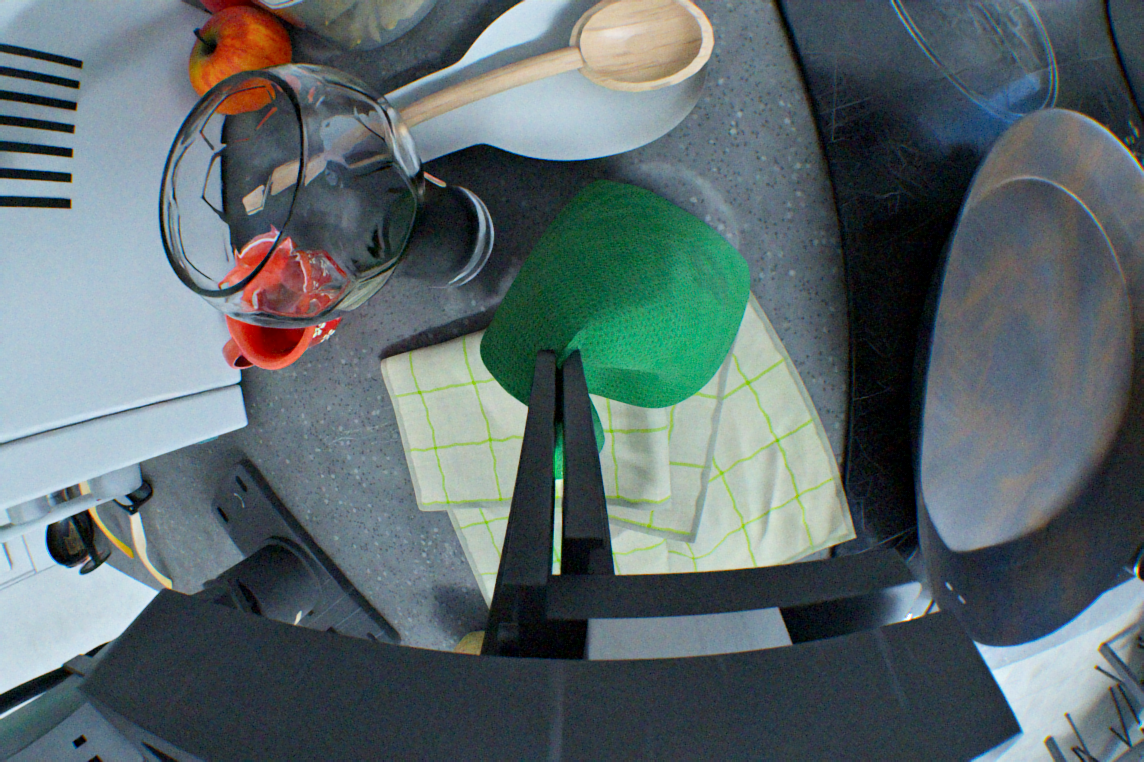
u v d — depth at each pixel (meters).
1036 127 0.065
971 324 0.127
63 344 0.178
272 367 0.245
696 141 0.181
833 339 0.172
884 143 0.135
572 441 0.071
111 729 0.133
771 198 0.172
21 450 0.153
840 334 0.170
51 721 0.112
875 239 0.149
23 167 0.147
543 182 0.214
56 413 0.173
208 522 0.374
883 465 0.163
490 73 0.182
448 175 0.232
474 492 0.256
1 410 0.144
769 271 0.180
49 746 0.103
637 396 0.193
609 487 0.214
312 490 0.310
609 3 0.148
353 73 0.241
